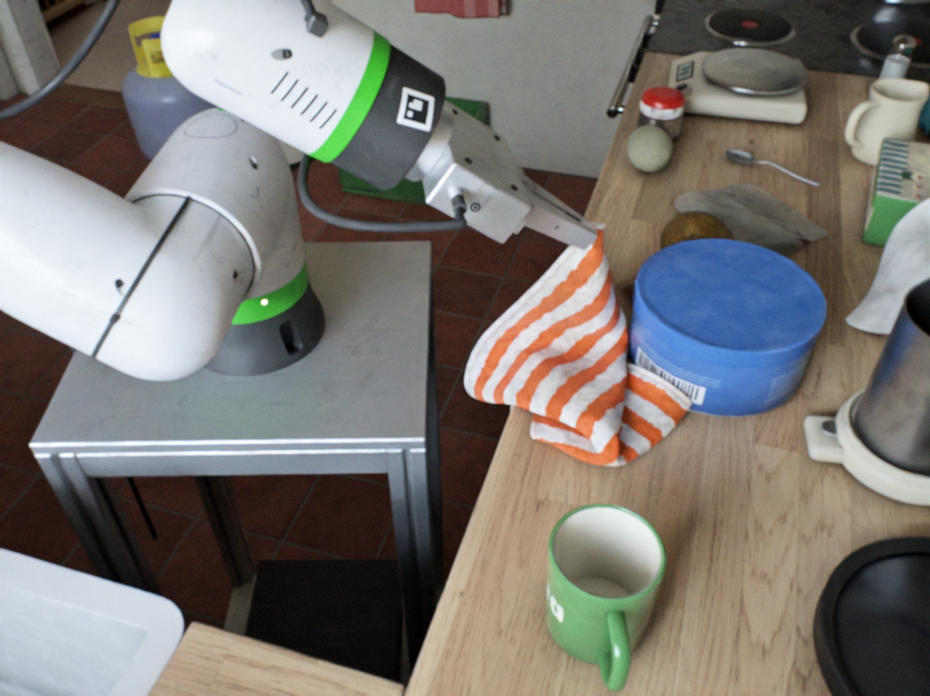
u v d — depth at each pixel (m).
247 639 0.641
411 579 1.001
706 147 1.196
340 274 1.039
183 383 0.898
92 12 4.070
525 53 2.673
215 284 0.683
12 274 0.620
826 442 0.756
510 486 0.747
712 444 0.782
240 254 0.727
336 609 1.392
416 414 0.861
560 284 0.795
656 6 1.774
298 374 0.907
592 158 2.839
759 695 0.605
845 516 0.720
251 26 0.554
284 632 1.362
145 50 2.624
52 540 1.803
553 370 0.817
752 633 0.640
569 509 0.728
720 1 1.621
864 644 0.616
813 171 1.144
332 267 1.050
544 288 0.801
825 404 0.819
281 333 0.909
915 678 0.596
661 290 0.818
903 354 0.670
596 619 0.576
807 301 0.803
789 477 0.752
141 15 4.035
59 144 3.097
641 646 0.633
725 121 1.253
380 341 0.946
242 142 0.788
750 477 0.752
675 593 0.666
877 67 1.393
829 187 1.113
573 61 2.642
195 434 0.844
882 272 0.935
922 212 0.953
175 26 0.554
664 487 0.745
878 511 0.724
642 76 1.371
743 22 1.526
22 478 1.929
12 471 1.944
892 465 0.723
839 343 0.884
